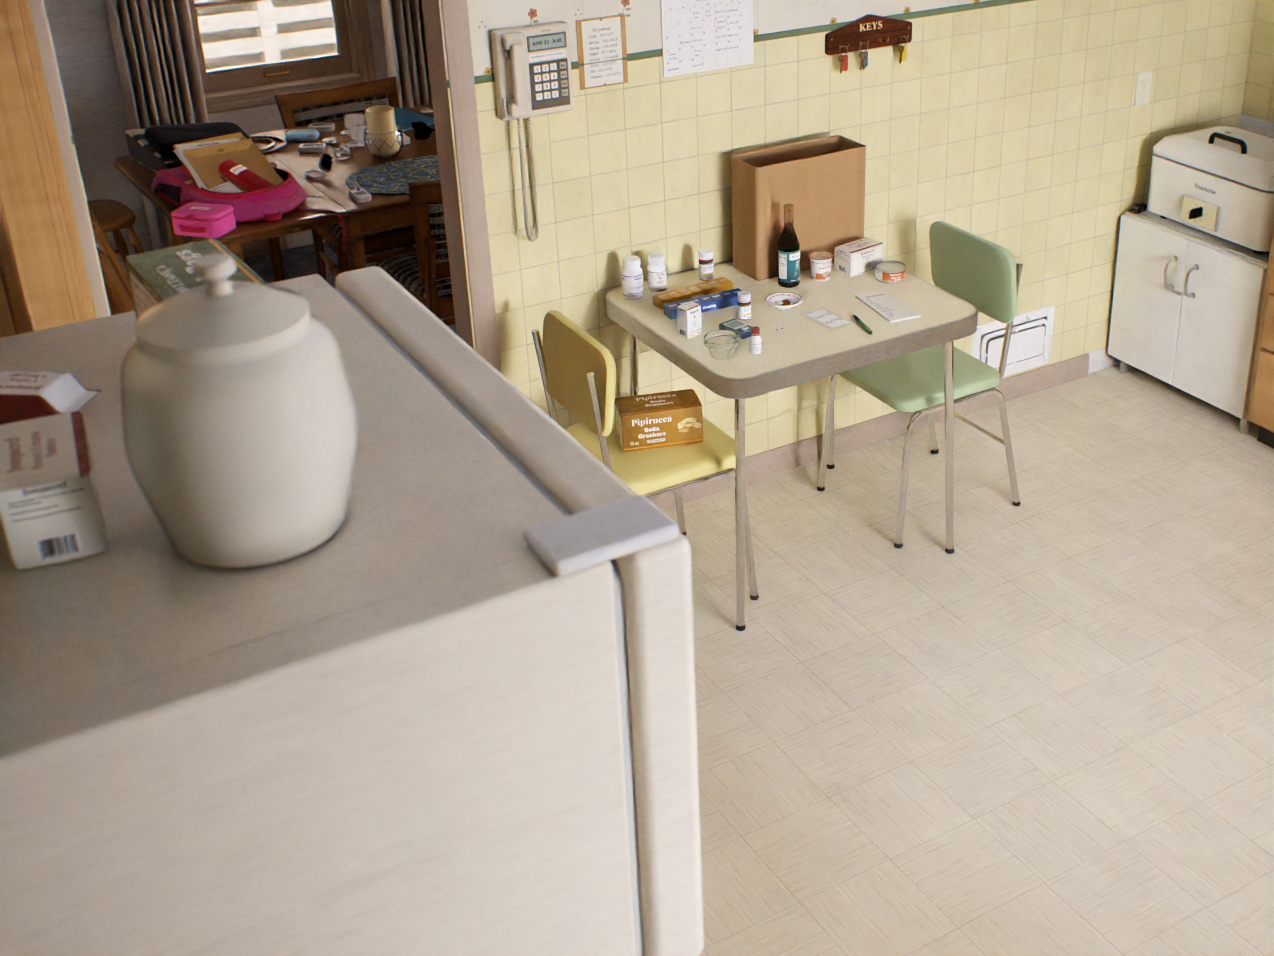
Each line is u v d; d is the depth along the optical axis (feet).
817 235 13.899
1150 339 16.899
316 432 3.782
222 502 3.716
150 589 3.795
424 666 3.697
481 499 4.193
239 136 16.300
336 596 3.759
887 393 13.801
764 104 13.841
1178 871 10.364
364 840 3.790
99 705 3.369
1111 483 15.280
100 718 3.328
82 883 3.408
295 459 3.747
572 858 4.201
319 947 3.837
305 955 3.822
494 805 3.979
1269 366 15.294
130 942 3.531
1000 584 13.618
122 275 15.498
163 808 3.450
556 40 12.361
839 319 12.901
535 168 12.825
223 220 14.964
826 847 10.603
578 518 4.004
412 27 21.276
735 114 13.711
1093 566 13.877
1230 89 17.178
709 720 11.893
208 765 3.472
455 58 12.055
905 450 13.828
